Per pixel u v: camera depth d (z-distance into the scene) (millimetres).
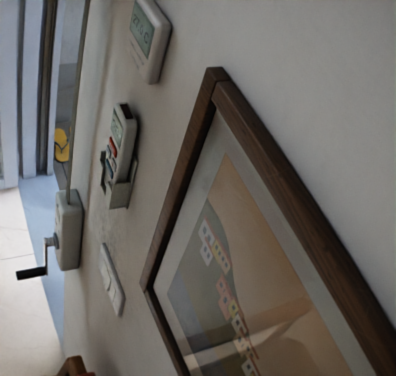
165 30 471
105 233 840
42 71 1967
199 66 439
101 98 741
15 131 2034
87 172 894
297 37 308
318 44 291
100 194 829
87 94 817
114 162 635
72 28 2269
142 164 614
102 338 1035
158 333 665
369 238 277
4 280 1975
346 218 294
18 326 1851
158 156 561
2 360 1730
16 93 1940
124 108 595
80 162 937
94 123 799
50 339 1854
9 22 1618
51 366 1775
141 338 748
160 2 494
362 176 276
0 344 1774
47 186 2379
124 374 909
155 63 500
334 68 282
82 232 1023
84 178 925
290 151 337
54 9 1742
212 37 409
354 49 264
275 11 324
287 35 317
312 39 295
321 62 292
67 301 1421
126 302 791
